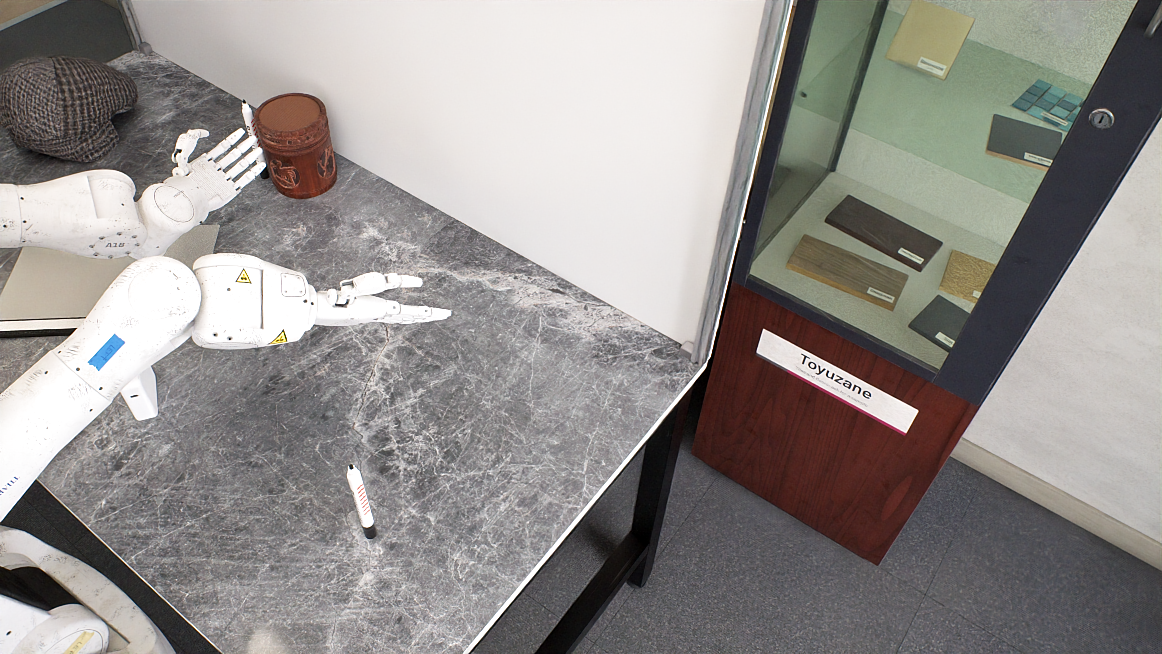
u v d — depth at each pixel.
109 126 1.557
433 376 1.264
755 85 0.947
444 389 1.249
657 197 1.164
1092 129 1.025
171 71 1.746
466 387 1.253
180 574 1.049
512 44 1.155
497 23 1.148
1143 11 0.918
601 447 1.195
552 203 1.305
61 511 1.883
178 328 0.909
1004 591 1.848
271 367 1.263
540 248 1.391
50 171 1.530
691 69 1.005
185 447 1.168
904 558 1.892
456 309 1.351
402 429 1.202
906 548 1.908
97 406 0.895
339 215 1.482
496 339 1.315
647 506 1.574
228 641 0.998
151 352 0.907
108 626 1.422
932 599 1.831
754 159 1.027
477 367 1.278
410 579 1.059
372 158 1.530
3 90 1.431
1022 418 1.889
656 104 1.068
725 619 1.787
